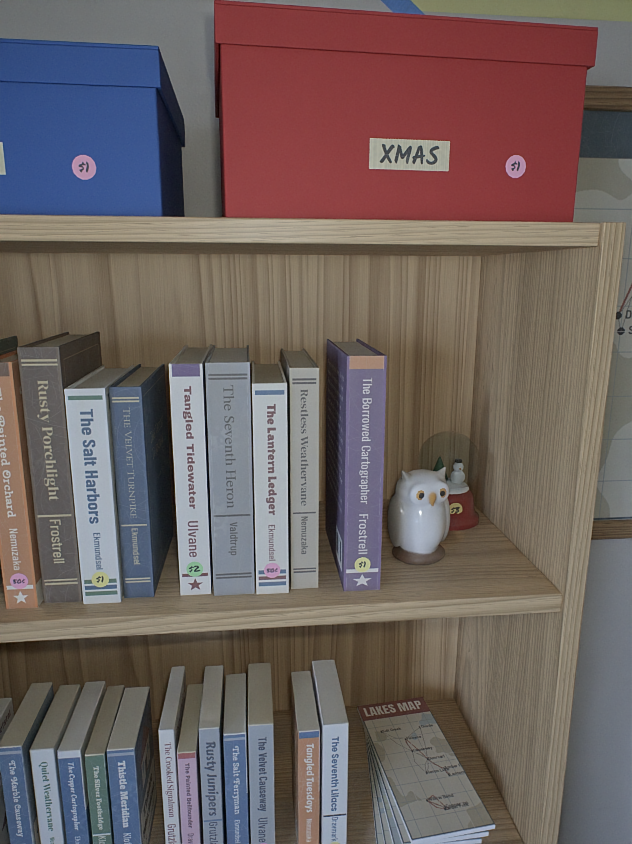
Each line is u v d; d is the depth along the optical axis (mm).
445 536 687
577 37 525
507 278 732
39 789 642
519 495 712
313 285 799
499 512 771
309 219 509
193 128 766
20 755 621
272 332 807
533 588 626
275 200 519
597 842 1097
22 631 563
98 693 723
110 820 661
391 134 522
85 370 627
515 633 731
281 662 918
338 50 498
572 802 1070
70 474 568
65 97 492
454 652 946
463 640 915
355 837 724
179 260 774
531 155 545
